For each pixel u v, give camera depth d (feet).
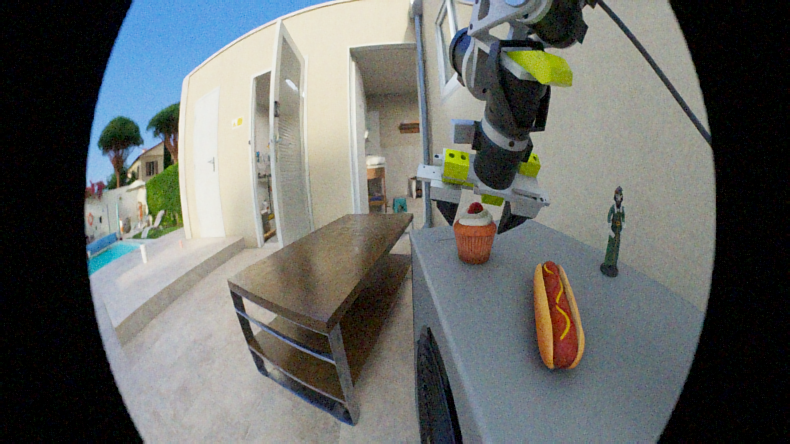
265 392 2.020
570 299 0.442
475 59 0.596
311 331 2.758
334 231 4.171
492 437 0.259
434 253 1.191
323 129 7.638
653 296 0.295
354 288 2.116
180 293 3.468
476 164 0.773
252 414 1.592
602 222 1.096
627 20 0.376
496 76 0.470
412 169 19.204
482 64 0.605
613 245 0.579
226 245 6.664
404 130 18.580
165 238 9.346
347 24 6.996
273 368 2.493
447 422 0.522
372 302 3.543
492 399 0.344
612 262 0.580
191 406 1.062
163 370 1.124
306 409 1.964
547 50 1.461
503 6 0.380
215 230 7.715
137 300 1.554
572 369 0.318
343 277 2.323
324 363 2.202
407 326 3.709
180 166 6.792
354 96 8.175
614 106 0.812
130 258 4.043
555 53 1.357
